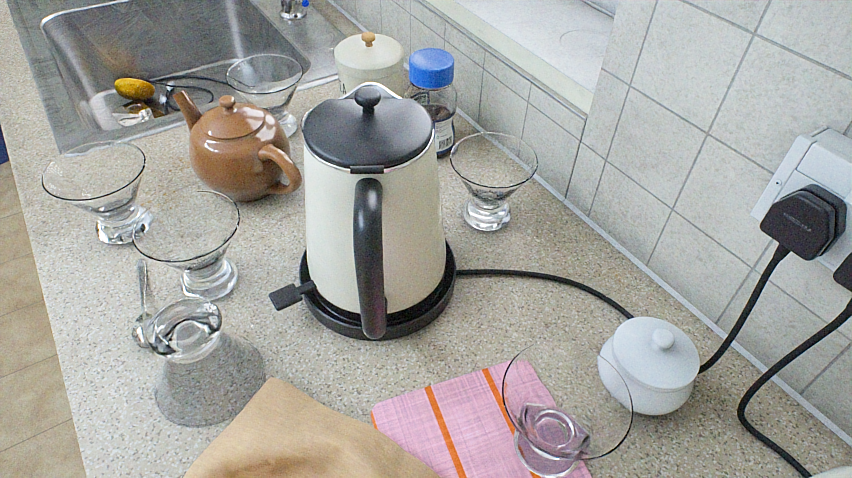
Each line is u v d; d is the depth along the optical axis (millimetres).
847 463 533
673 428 551
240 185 703
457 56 858
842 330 509
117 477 506
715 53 508
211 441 530
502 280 673
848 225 435
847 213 432
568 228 736
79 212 732
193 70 1294
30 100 900
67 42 1129
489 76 808
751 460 532
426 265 581
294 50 1050
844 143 438
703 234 596
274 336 611
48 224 716
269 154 685
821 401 556
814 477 349
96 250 689
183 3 1208
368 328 511
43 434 1462
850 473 335
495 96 814
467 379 579
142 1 1165
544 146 763
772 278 548
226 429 525
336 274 566
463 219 743
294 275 670
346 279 565
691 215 600
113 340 602
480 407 558
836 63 431
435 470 514
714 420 558
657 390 508
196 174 715
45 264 671
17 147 819
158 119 872
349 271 556
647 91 586
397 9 956
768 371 513
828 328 463
